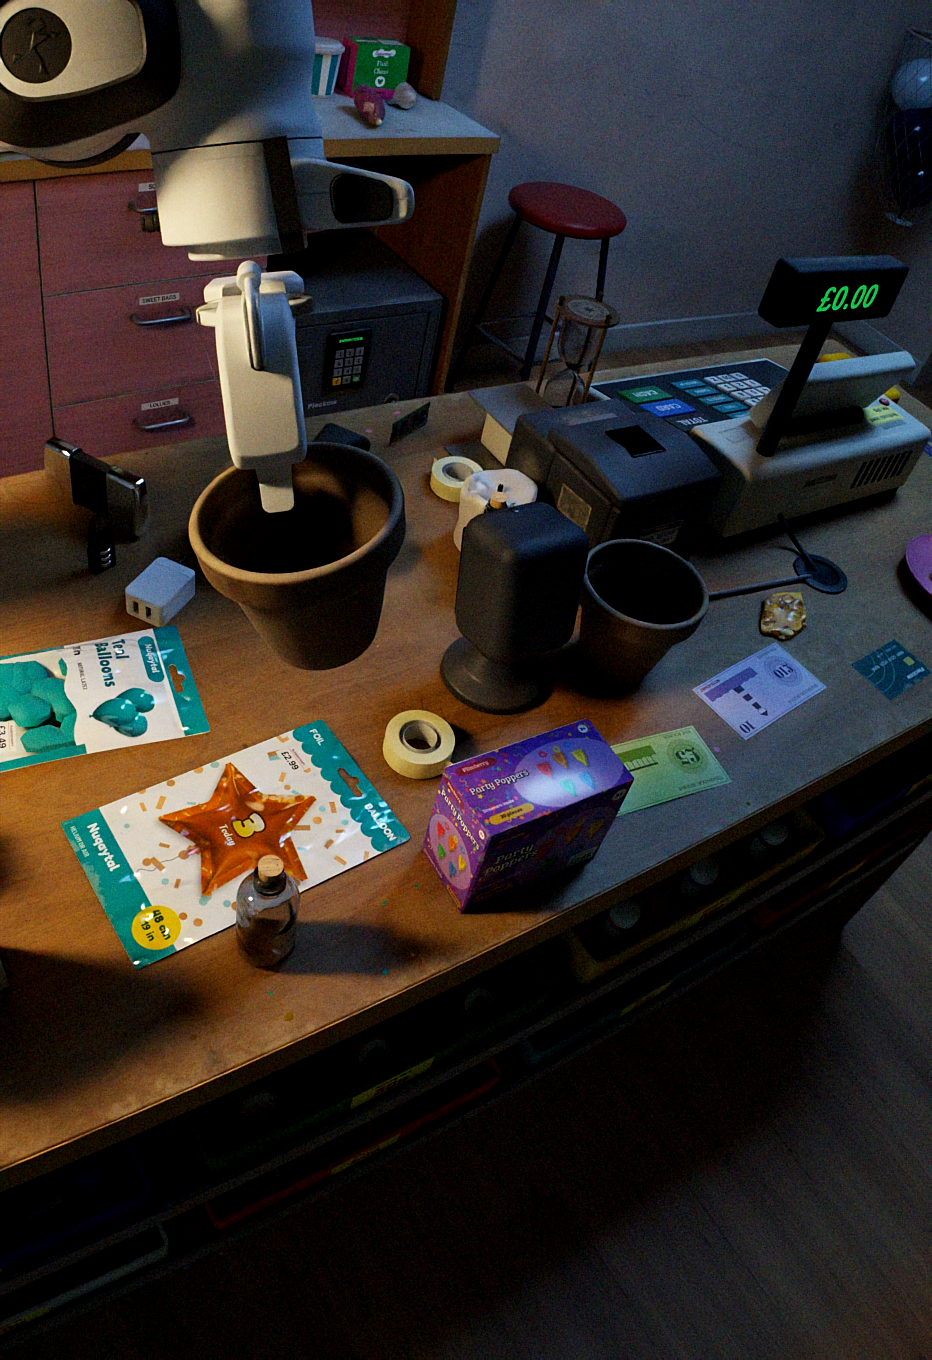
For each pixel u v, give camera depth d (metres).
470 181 2.135
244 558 0.552
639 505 0.887
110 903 0.640
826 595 1.031
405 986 0.642
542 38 2.354
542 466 0.955
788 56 2.800
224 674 0.802
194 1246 0.937
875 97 3.122
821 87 2.964
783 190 3.231
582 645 0.869
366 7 2.059
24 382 1.864
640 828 0.769
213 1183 0.774
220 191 0.440
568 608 0.774
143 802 0.700
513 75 2.394
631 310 3.274
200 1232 0.948
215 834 0.692
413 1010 0.929
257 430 0.442
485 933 0.681
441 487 1.014
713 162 2.973
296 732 0.772
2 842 0.656
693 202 3.057
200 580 0.873
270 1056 0.596
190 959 0.626
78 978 0.601
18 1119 0.532
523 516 0.752
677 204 3.027
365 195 0.463
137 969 0.612
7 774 0.695
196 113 0.425
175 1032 0.590
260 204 0.446
